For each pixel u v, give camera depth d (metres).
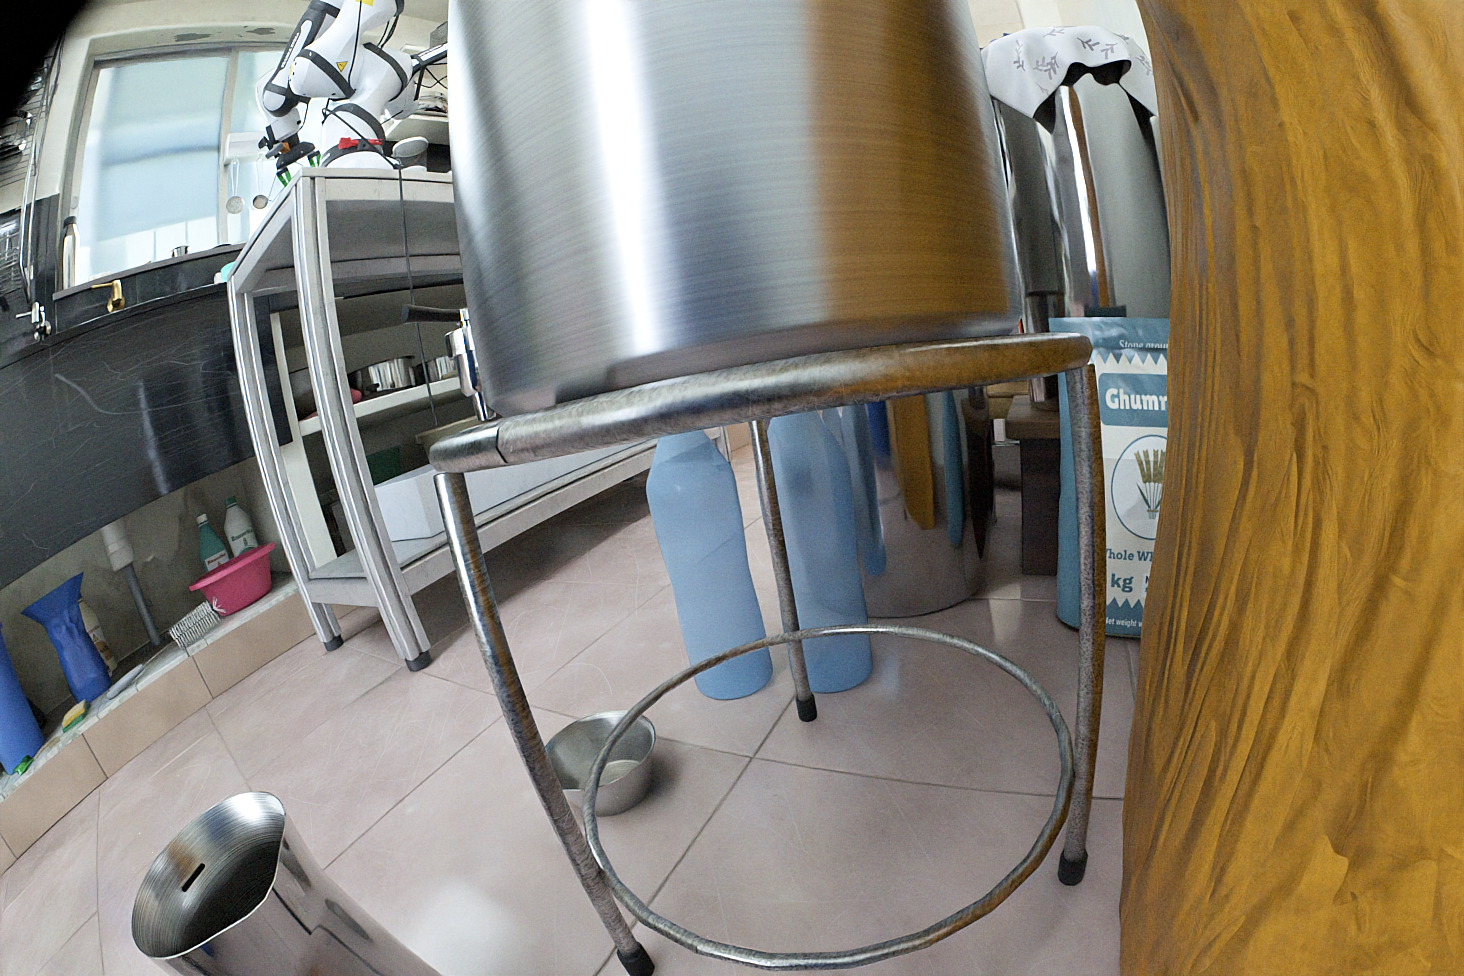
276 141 0.566
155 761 0.449
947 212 0.132
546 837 0.378
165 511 0.779
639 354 0.128
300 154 0.640
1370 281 0.062
